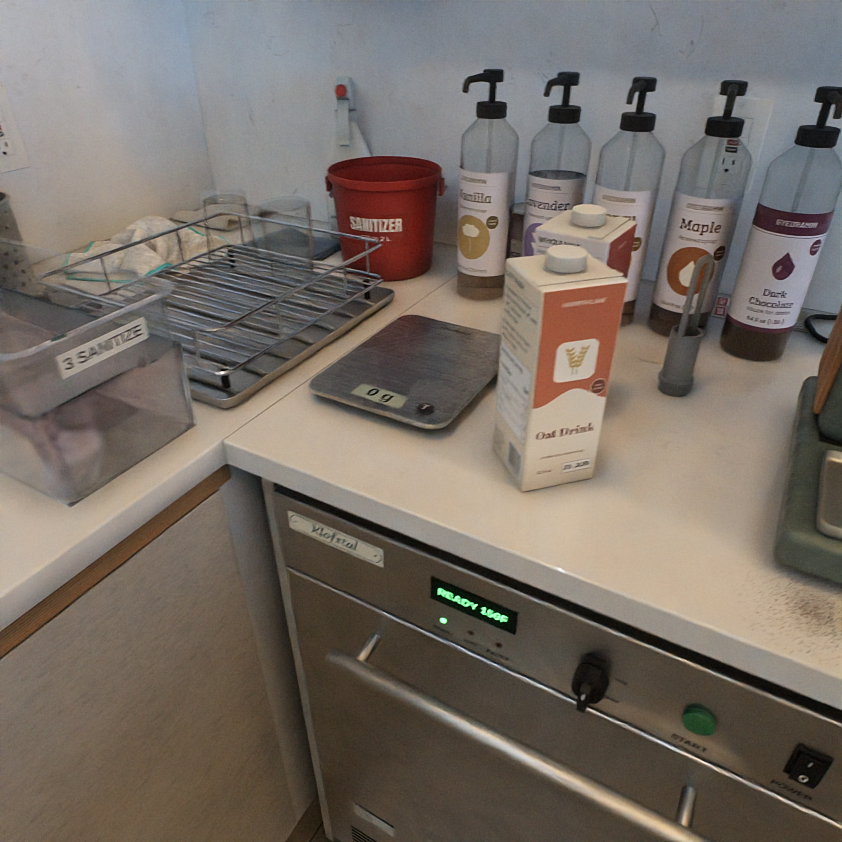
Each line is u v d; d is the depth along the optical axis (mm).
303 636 812
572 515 549
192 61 1216
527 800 737
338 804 1048
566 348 501
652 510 554
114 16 1064
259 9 1095
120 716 653
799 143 666
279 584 851
